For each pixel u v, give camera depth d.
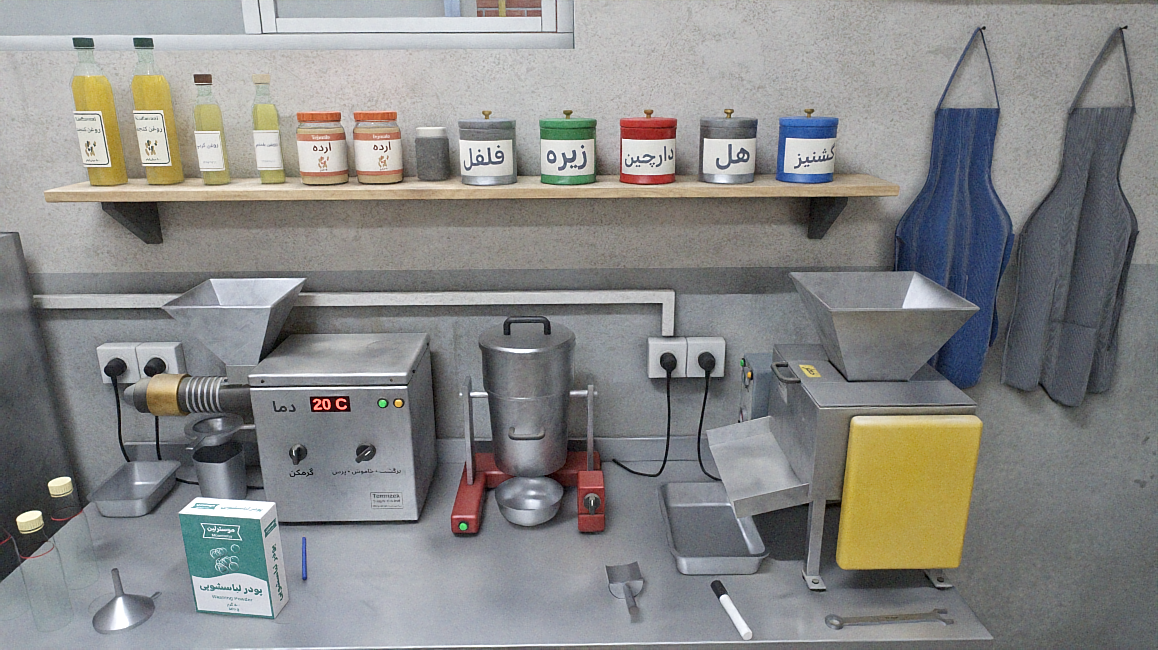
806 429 1.336
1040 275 1.668
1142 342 1.758
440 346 1.734
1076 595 1.962
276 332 1.577
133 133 1.585
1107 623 1.989
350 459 1.508
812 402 1.301
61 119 1.575
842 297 1.471
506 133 1.464
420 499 1.571
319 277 1.682
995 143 1.619
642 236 1.667
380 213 1.643
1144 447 1.839
